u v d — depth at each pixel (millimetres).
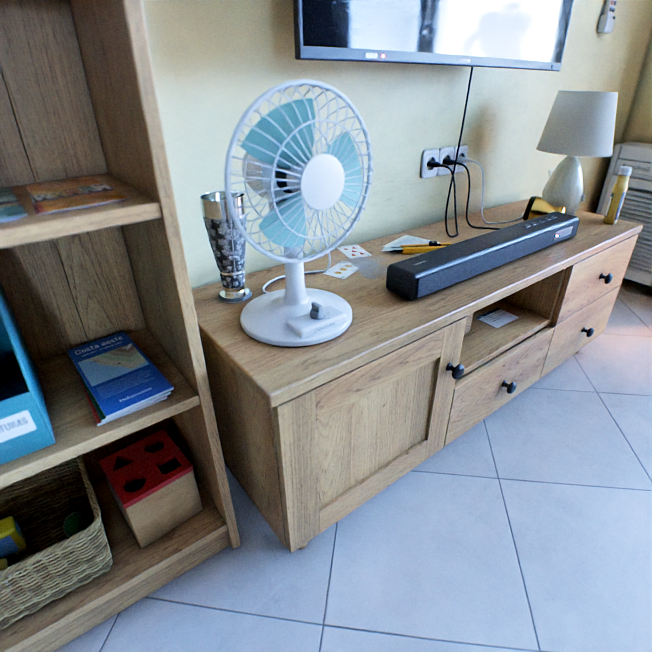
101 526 742
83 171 716
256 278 973
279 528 825
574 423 1261
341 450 799
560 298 1172
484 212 1452
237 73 828
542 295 1201
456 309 837
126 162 620
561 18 1085
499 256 983
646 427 1240
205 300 878
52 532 854
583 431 1232
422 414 939
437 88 1163
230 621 798
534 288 1214
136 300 865
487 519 987
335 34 727
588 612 800
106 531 865
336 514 870
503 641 762
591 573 867
